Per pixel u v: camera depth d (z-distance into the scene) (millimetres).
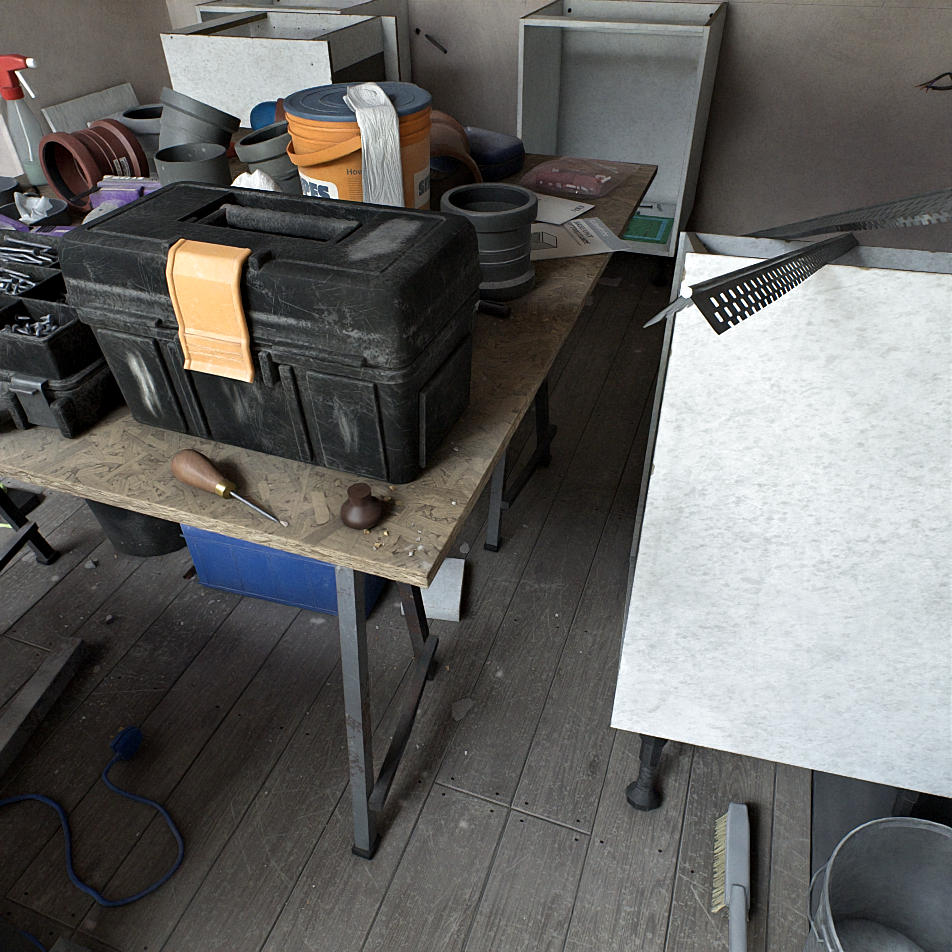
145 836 1238
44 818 1263
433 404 714
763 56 2718
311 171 985
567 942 1109
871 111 2706
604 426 2140
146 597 1649
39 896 1166
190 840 1232
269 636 1561
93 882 1182
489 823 1249
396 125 931
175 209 742
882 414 926
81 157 1268
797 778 1304
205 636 1563
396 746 1219
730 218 3089
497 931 1120
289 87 2224
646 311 2697
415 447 720
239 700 1440
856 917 1122
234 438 778
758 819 1248
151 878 1186
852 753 1095
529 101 2629
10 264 903
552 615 1597
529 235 1034
